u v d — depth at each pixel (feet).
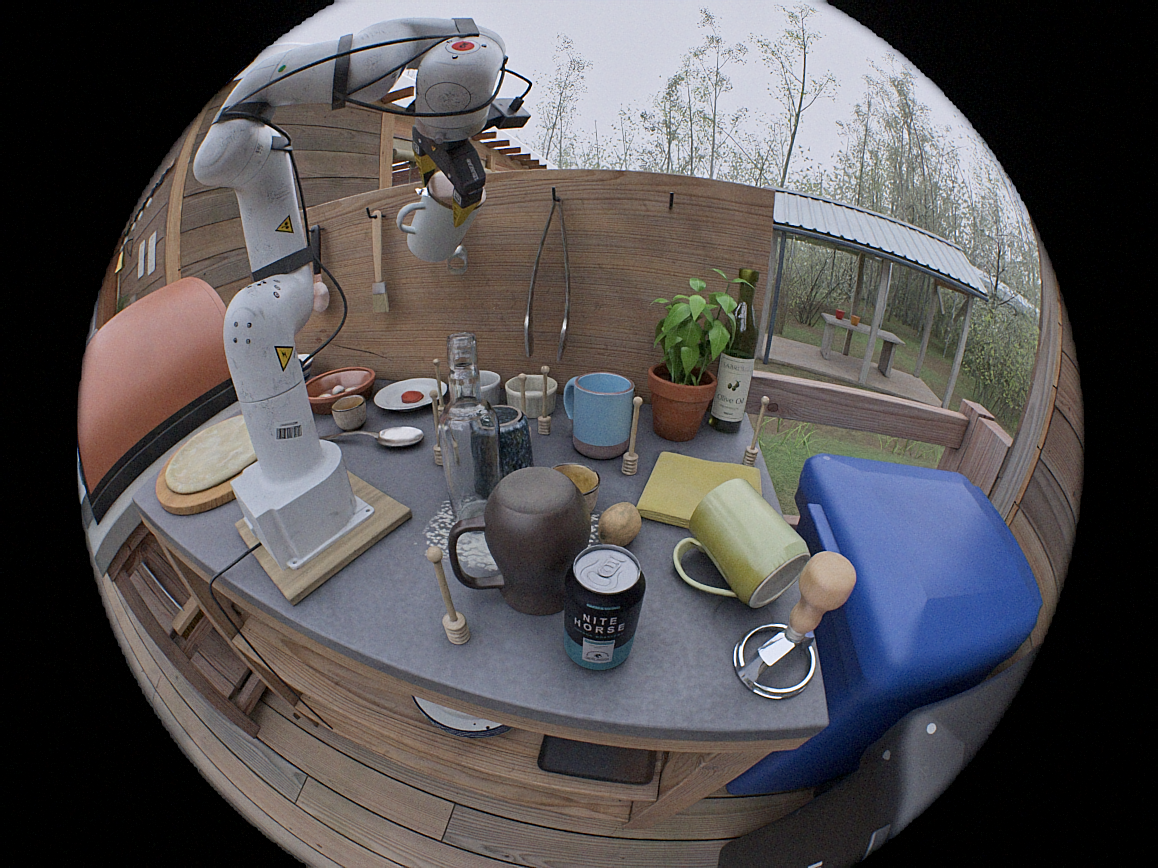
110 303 3.121
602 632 0.878
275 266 1.094
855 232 13.967
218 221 3.785
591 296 2.230
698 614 1.165
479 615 1.141
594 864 1.964
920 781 0.494
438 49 0.690
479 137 11.895
